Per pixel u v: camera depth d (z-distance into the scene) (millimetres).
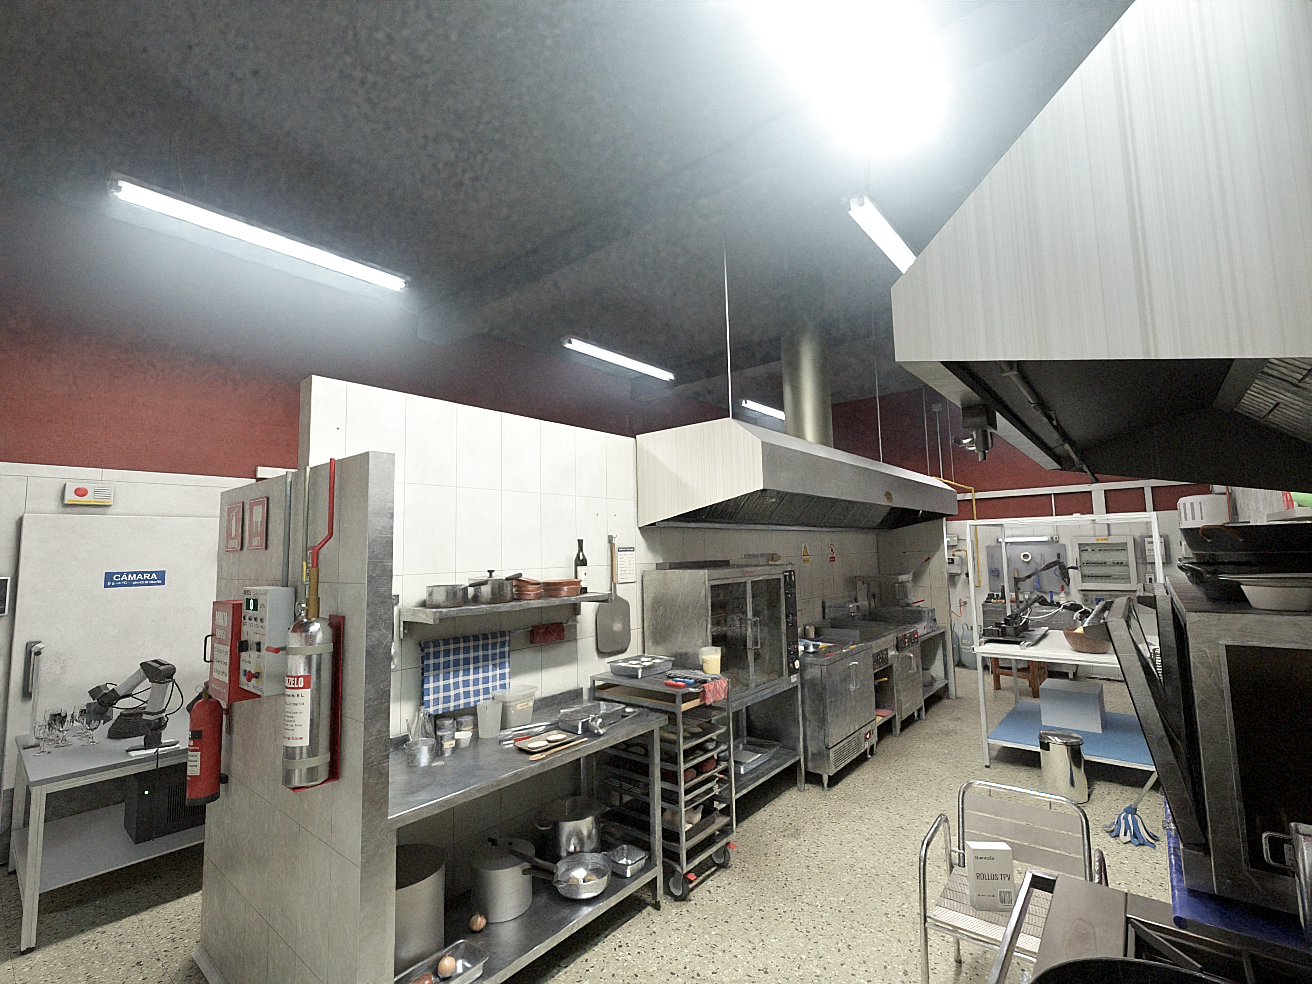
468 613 2447
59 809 3477
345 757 1758
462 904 2491
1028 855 2180
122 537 3789
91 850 2972
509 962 2129
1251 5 607
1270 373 1335
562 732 2563
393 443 2538
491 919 2359
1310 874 1133
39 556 3497
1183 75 639
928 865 3071
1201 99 628
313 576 1789
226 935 2333
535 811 2954
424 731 2369
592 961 2412
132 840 3063
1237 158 607
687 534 4121
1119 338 661
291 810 1992
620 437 3664
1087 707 4475
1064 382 1189
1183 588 1924
